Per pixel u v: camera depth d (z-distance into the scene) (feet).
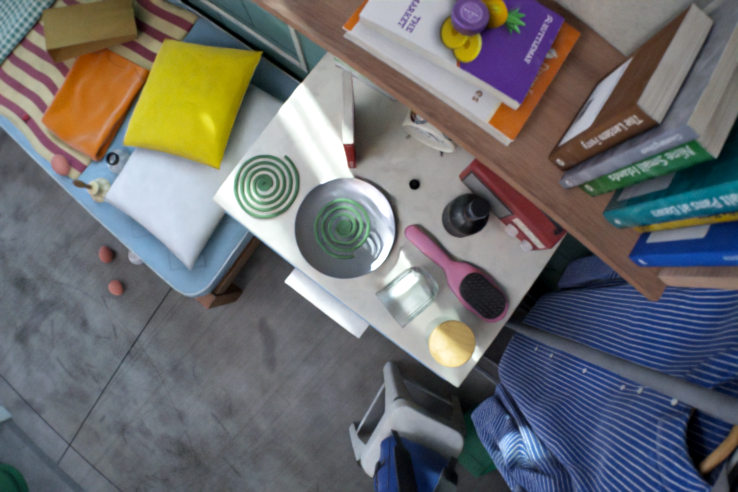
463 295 2.644
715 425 1.456
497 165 1.495
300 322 6.143
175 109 4.037
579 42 1.523
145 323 6.129
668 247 1.264
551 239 2.367
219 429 6.049
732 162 0.896
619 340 2.314
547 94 1.511
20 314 6.122
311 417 6.067
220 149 4.084
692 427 1.546
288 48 4.293
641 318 2.174
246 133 4.366
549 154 1.498
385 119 2.773
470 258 2.727
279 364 6.108
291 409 6.073
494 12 1.399
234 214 2.737
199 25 4.828
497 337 4.616
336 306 2.818
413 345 2.696
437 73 1.445
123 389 6.071
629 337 2.233
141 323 6.129
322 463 6.029
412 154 2.761
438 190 2.749
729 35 0.829
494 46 1.392
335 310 2.817
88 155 4.610
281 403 6.077
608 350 2.389
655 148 0.947
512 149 1.498
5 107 4.760
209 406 6.067
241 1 3.897
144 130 4.151
